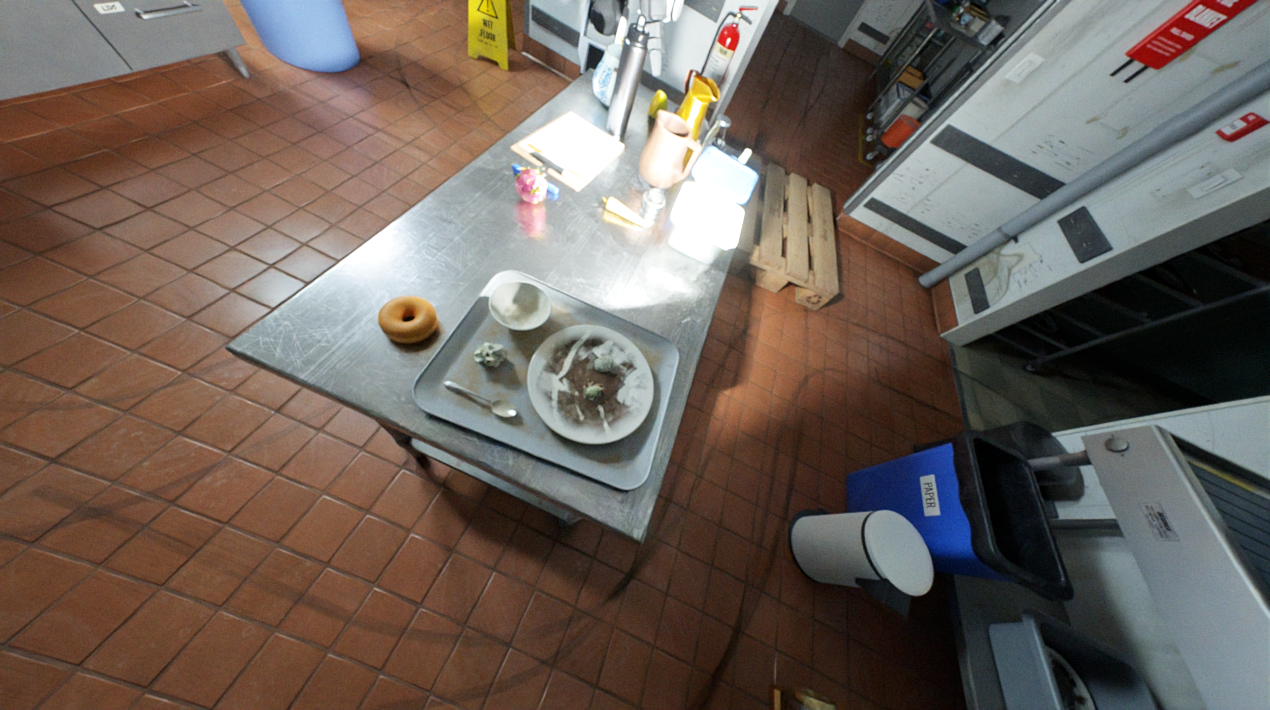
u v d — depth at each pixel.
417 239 0.770
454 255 0.778
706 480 1.656
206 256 1.499
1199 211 1.841
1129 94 2.081
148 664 0.991
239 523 1.150
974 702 1.289
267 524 1.165
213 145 1.748
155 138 1.684
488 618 1.205
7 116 1.555
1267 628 0.933
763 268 2.304
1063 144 2.295
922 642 1.598
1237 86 1.873
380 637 1.116
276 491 1.208
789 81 4.463
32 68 1.436
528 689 1.154
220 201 1.626
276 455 1.252
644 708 1.215
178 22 1.671
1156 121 2.126
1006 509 1.394
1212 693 0.953
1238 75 1.952
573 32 2.716
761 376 2.056
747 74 4.187
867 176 3.795
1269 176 1.715
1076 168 2.357
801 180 2.888
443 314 0.705
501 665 1.163
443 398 0.627
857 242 3.092
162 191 1.577
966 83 2.288
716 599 1.432
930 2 4.312
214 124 1.804
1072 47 2.018
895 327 2.658
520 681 1.157
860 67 5.581
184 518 1.126
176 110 1.781
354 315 0.655
